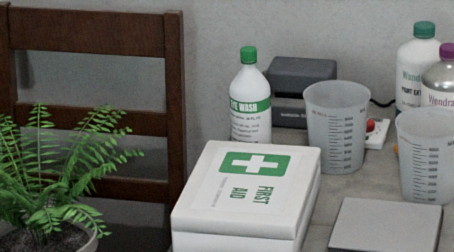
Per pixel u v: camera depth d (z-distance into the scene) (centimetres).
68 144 260.0
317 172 199.0
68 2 245.1
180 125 237.3
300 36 235.9
